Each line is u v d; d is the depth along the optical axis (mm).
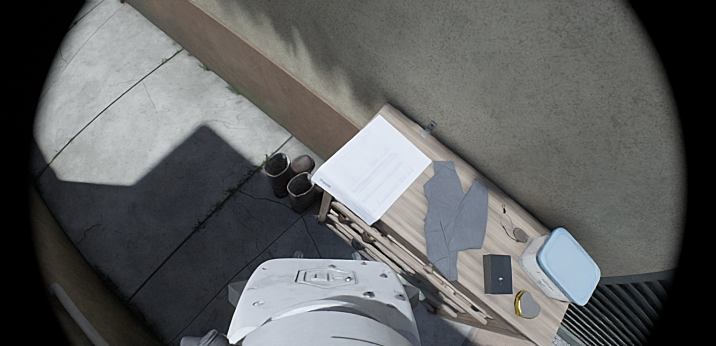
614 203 615
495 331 933
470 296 818
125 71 1593
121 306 1199
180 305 1284
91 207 1333
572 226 769
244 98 1668
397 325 127
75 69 1537
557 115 562
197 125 1568
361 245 1346
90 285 1118
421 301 1401
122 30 1676
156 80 1609
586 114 517
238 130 1601
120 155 1441
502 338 1480
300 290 153
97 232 1304
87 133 1440
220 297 1328
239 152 1563
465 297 990
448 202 783
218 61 1500
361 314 118
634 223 610
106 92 1532
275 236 1461
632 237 642
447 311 1182
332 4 722
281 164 1349
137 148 1469
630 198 574
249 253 1414
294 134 1611
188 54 1698
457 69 642
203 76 1668
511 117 645
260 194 1514
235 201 1480
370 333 87
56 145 1383
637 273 710
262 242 1441
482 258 764
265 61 1168
